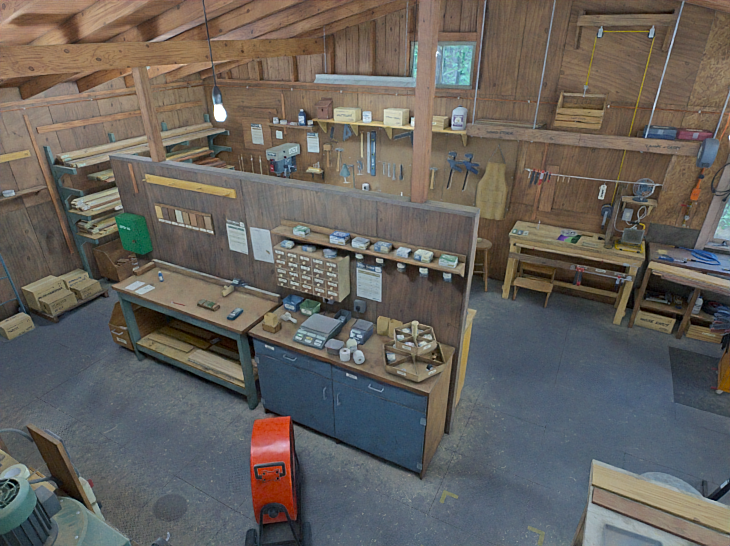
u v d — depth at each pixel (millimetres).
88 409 4031
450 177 5707
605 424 3830
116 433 3785
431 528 3037
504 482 3345
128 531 3028
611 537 2088
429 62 2552
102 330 5119
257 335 3488
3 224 5008
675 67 4257
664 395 4128
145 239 4480
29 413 3989
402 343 2973
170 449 3636
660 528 2114
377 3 4610
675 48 4196
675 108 4393
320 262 3370
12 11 2367
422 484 3338
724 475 3368
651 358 4601
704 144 3809
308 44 5470
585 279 5536
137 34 3733
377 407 3218
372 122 5810
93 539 1634
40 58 2991
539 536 2978
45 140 5198
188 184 3893
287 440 2771
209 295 4053
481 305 5530
